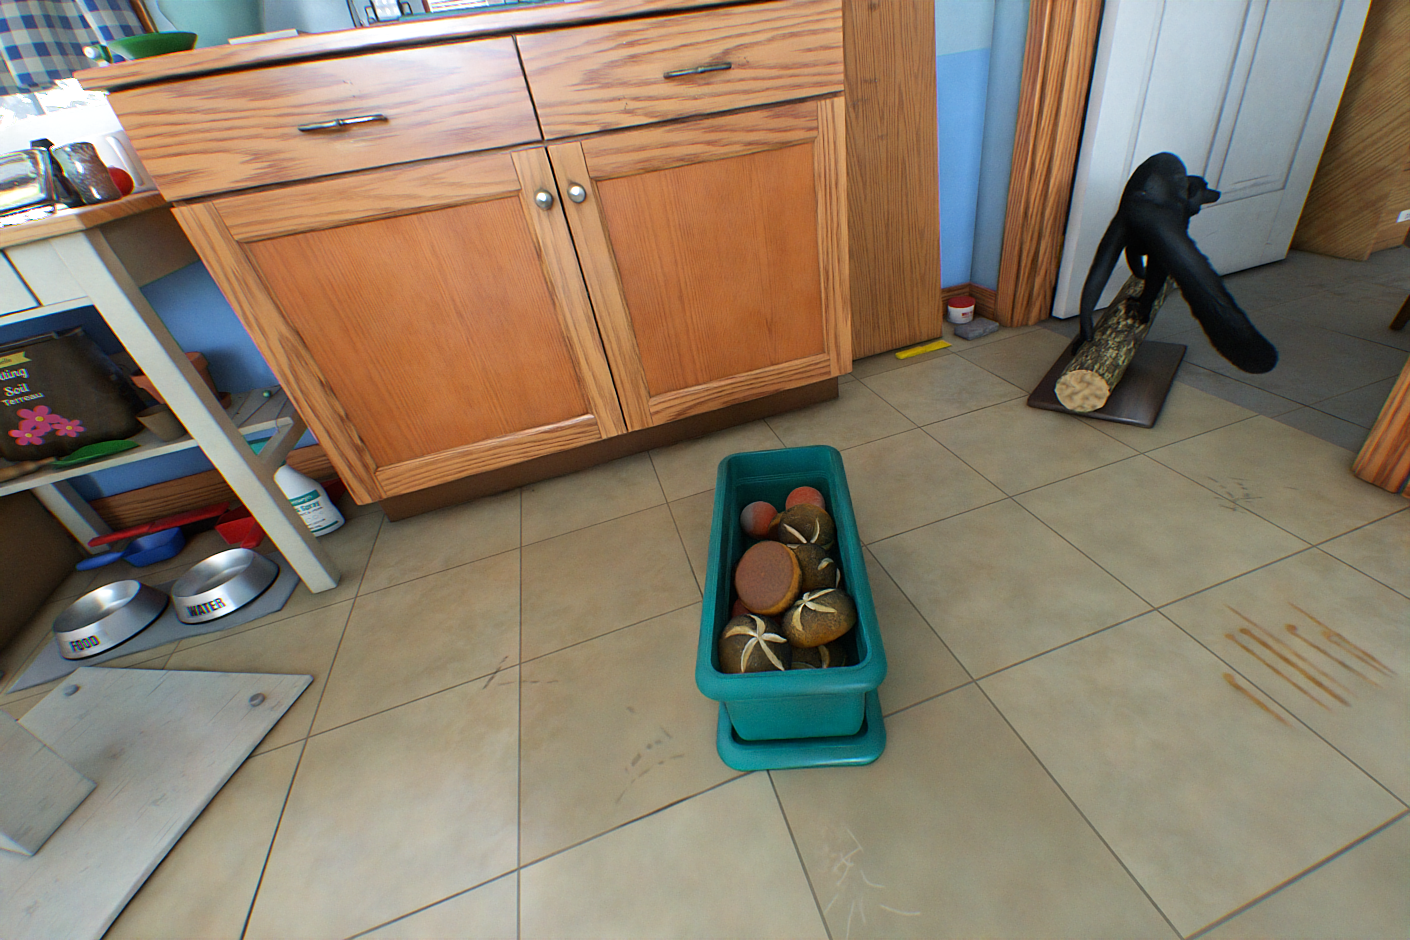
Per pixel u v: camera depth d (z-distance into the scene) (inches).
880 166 59.62
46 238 30.22
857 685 25.04
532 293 42.98
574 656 36.24
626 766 29.89
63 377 42.90
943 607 35.74
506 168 38.39
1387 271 68.91
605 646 36.57
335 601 43.61
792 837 26.17
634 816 27.80
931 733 29.30
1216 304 42.43
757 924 23.71
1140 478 43.53
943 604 35.94
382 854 27.90
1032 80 56.37
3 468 42.46
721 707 31.48
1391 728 26.83
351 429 43.46
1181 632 32.36
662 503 48.54
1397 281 66.30
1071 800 26.04
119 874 27.99
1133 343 49.79
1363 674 29.13
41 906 26.90
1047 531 40.10
